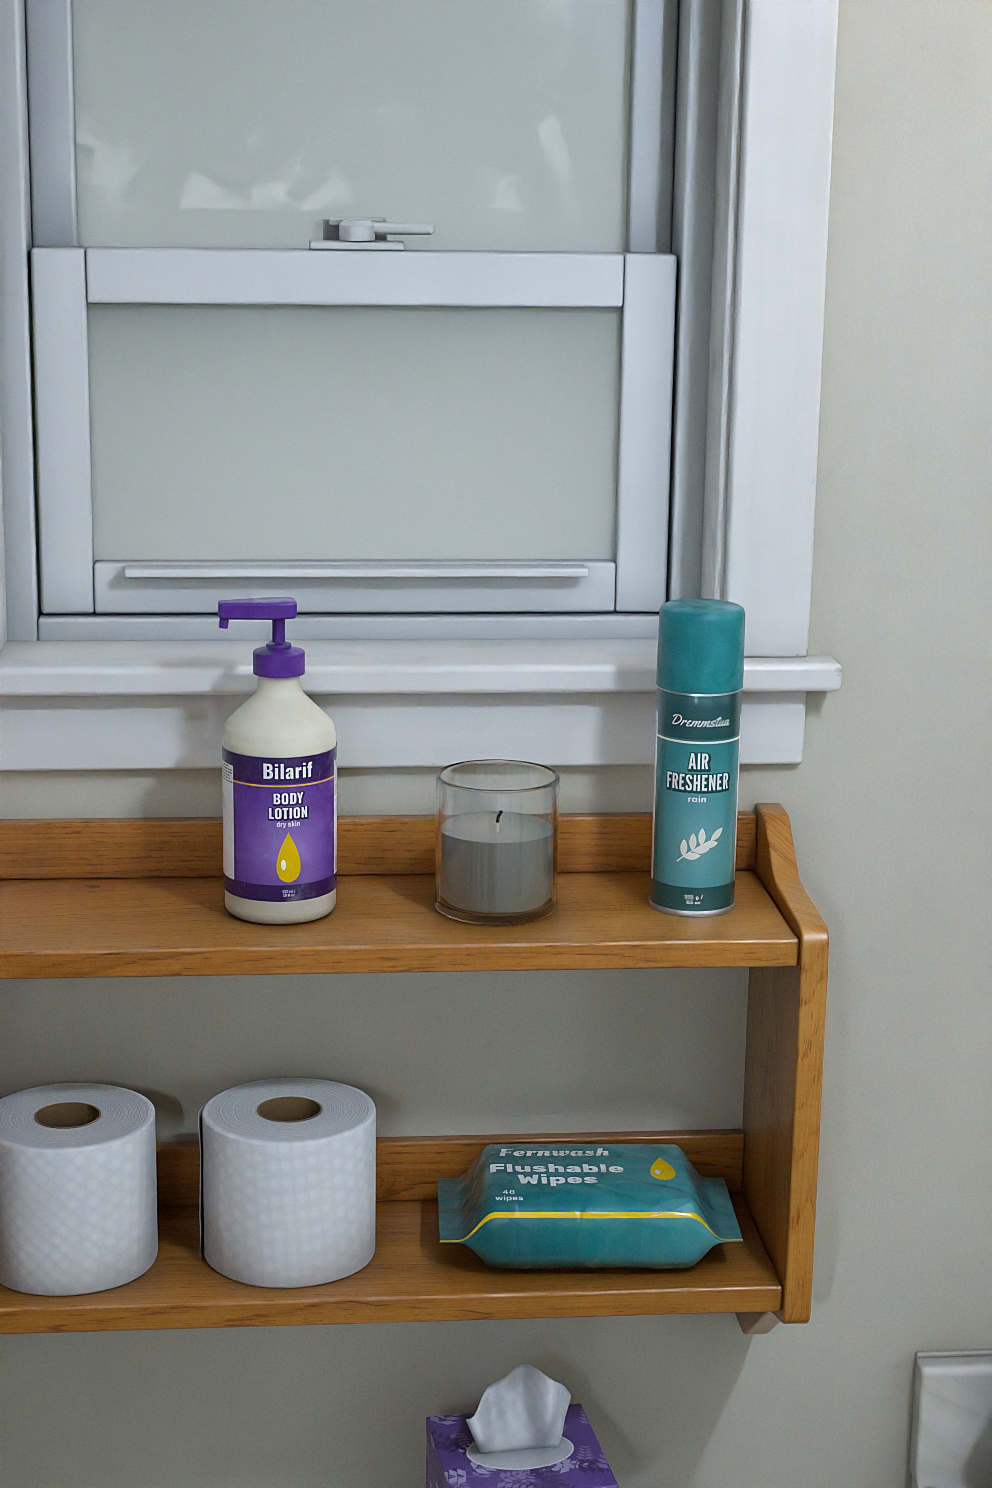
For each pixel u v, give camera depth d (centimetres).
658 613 176.1
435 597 174.1
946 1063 179.5
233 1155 162.2
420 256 168.2
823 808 173.9
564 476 174.1
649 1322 182.4
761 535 167.4
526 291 169.5
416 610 174.2
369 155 171.7
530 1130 177.8
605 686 167.0
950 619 171.4
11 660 165.1
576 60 171.4
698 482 173.0
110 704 166.2
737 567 167.8
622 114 172.6
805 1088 161.0
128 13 167.9
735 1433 185.3
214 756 167.7
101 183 170.5
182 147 170.4
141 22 168.1
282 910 159.5
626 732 170.0
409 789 170.8
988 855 175.9
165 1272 165.6
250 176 171.3
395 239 173.2
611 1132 178.0
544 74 171.4
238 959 156.0
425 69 170.6
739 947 158.9
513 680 166.3
